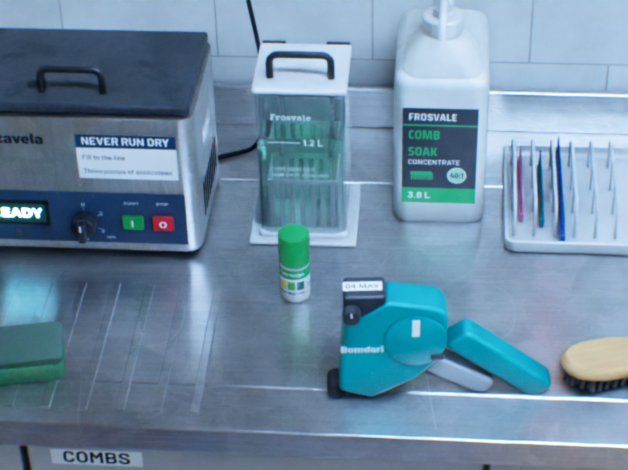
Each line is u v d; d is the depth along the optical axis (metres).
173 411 1.788
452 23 1.909
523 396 1.795
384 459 1.768
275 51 1.901
